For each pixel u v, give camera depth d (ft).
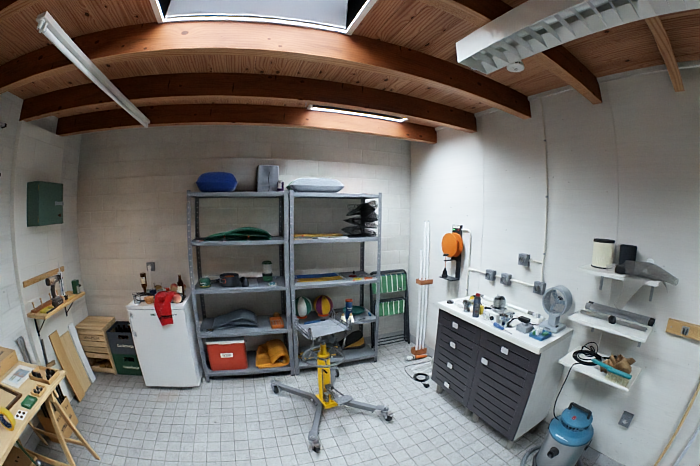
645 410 2.707
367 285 10.770
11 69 1.487
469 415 6.251
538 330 4.770
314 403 6.758
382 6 3.166
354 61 4.002
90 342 5.957
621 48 2.584
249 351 9.182
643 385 2.941
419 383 8.075
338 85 5.929
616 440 3.080
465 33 3.634
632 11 1.204
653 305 3.102
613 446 3.086
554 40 2.263
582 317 4.004
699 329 2.009
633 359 3.196
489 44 2.675
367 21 3.565
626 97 3.341
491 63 3.168
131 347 6.634
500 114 6.642
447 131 8.810
